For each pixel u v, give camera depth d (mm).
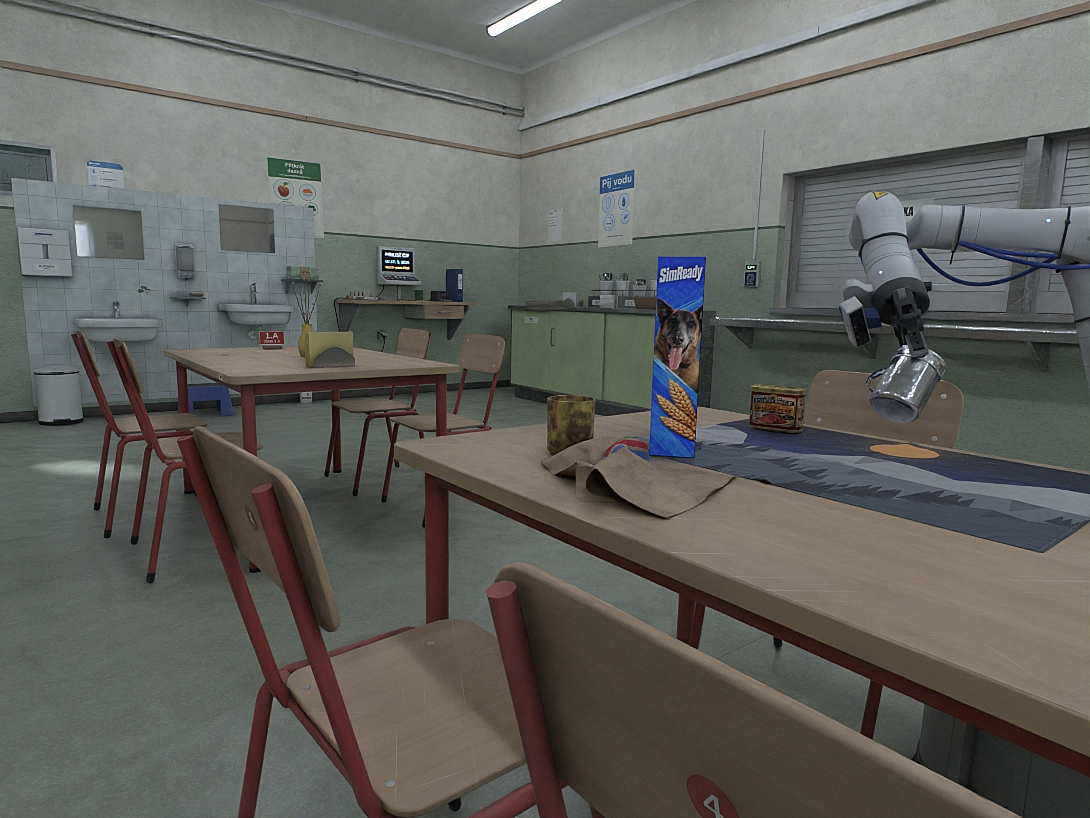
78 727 1385
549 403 1054
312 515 2759
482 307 6711
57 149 4521
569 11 5261
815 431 1324
